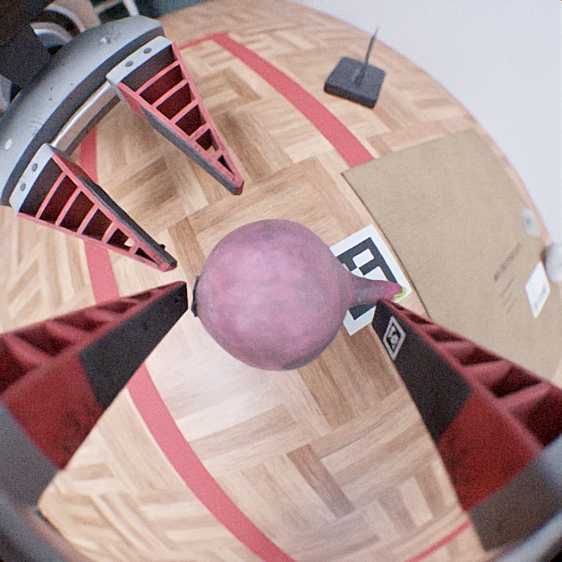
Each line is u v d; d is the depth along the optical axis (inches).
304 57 9.36
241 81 8.85
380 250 7.08
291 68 9.07
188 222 7.35
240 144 7.94
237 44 9.88
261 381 6.40
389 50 10.01
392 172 7.48
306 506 5.40
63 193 2.70
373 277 6.92
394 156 7.64
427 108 8.61
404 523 4.86
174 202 7.51
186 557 4.48
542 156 5.64
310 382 6.37
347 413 6.15
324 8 11.27
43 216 2.51
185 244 7.21
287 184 7.56
